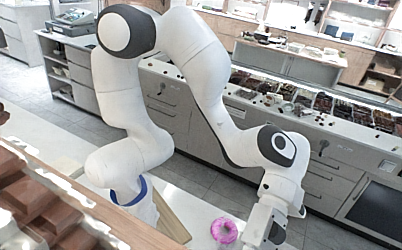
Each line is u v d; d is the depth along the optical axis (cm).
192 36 48.0
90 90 279.6
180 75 222.2
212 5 602.3
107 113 58.5
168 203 98.7
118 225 21.7
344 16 476.8
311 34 498.2
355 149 171.7
